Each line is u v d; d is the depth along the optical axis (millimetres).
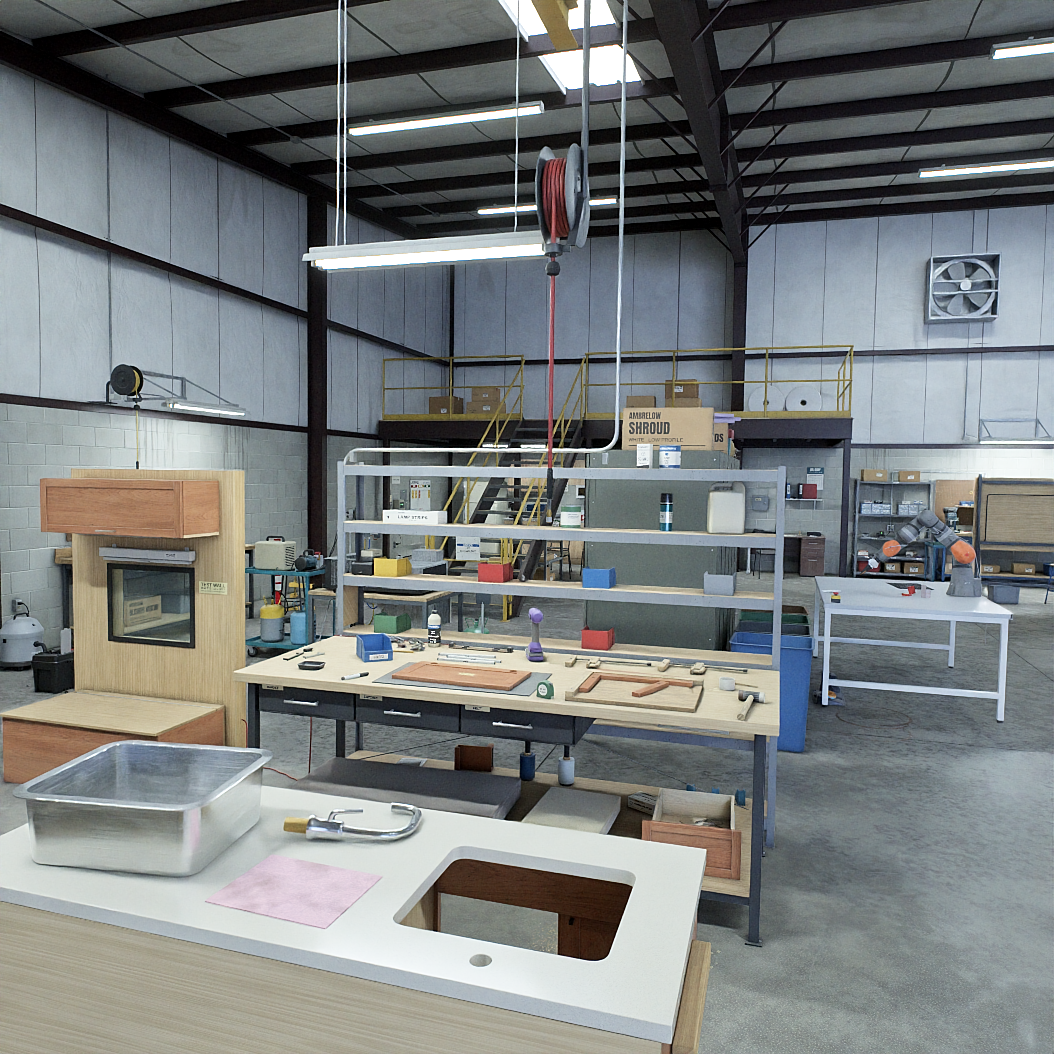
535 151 11004
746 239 14761
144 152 9310
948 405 14955
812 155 11351
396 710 3547
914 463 15021
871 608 6294
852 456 15323
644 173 12629
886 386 15246
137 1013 1490
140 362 9347
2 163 7632
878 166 12446
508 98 9576
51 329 8196
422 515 4482
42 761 4578
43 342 8116
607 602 5628
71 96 8341
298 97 9380
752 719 3103
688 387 13326
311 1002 1380
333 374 13364
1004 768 5118
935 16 7585
